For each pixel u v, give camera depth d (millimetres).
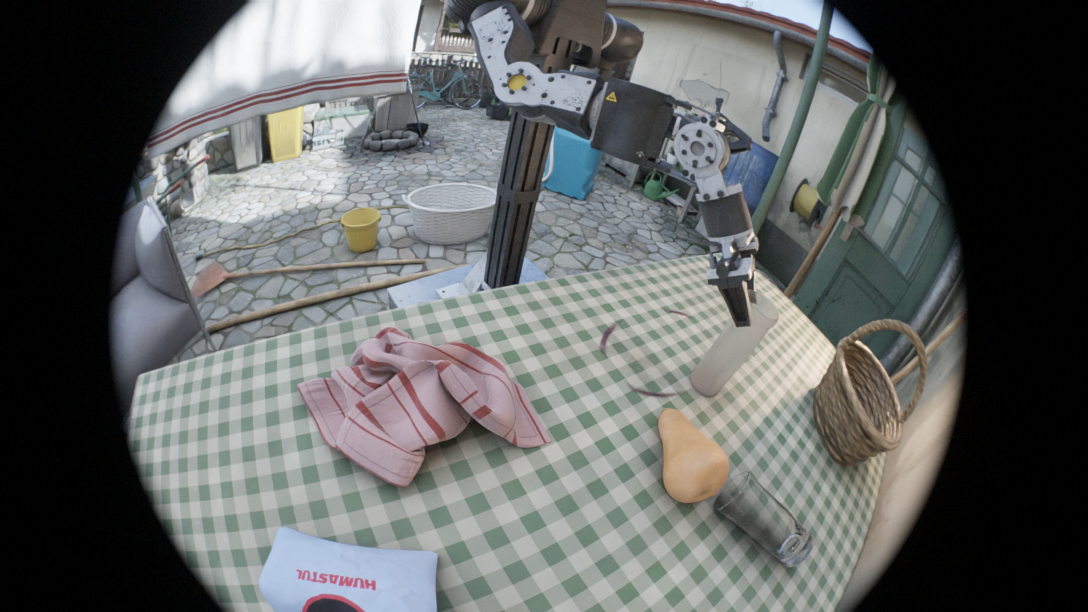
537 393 366
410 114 3624
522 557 232
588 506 279
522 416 337
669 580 225
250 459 216
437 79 6182
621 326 480
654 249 2437
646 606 204
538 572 224
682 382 421
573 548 245
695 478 258
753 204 2458
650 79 3355
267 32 550
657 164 320
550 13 354
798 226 2431
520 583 213
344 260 1620
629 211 2915
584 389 383
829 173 758
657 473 315
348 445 246
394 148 3068
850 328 1072
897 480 290
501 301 466
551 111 313
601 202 2927
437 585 197
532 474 295
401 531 225
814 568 215
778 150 2359
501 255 720
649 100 273
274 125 2295
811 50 1504
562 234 2270
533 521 259
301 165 2581
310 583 135
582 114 302
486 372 342
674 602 207
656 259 2321
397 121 3601
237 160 2248
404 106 3498
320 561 156
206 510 152
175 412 199
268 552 161
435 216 1721
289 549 157
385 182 2443
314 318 1285
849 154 631
